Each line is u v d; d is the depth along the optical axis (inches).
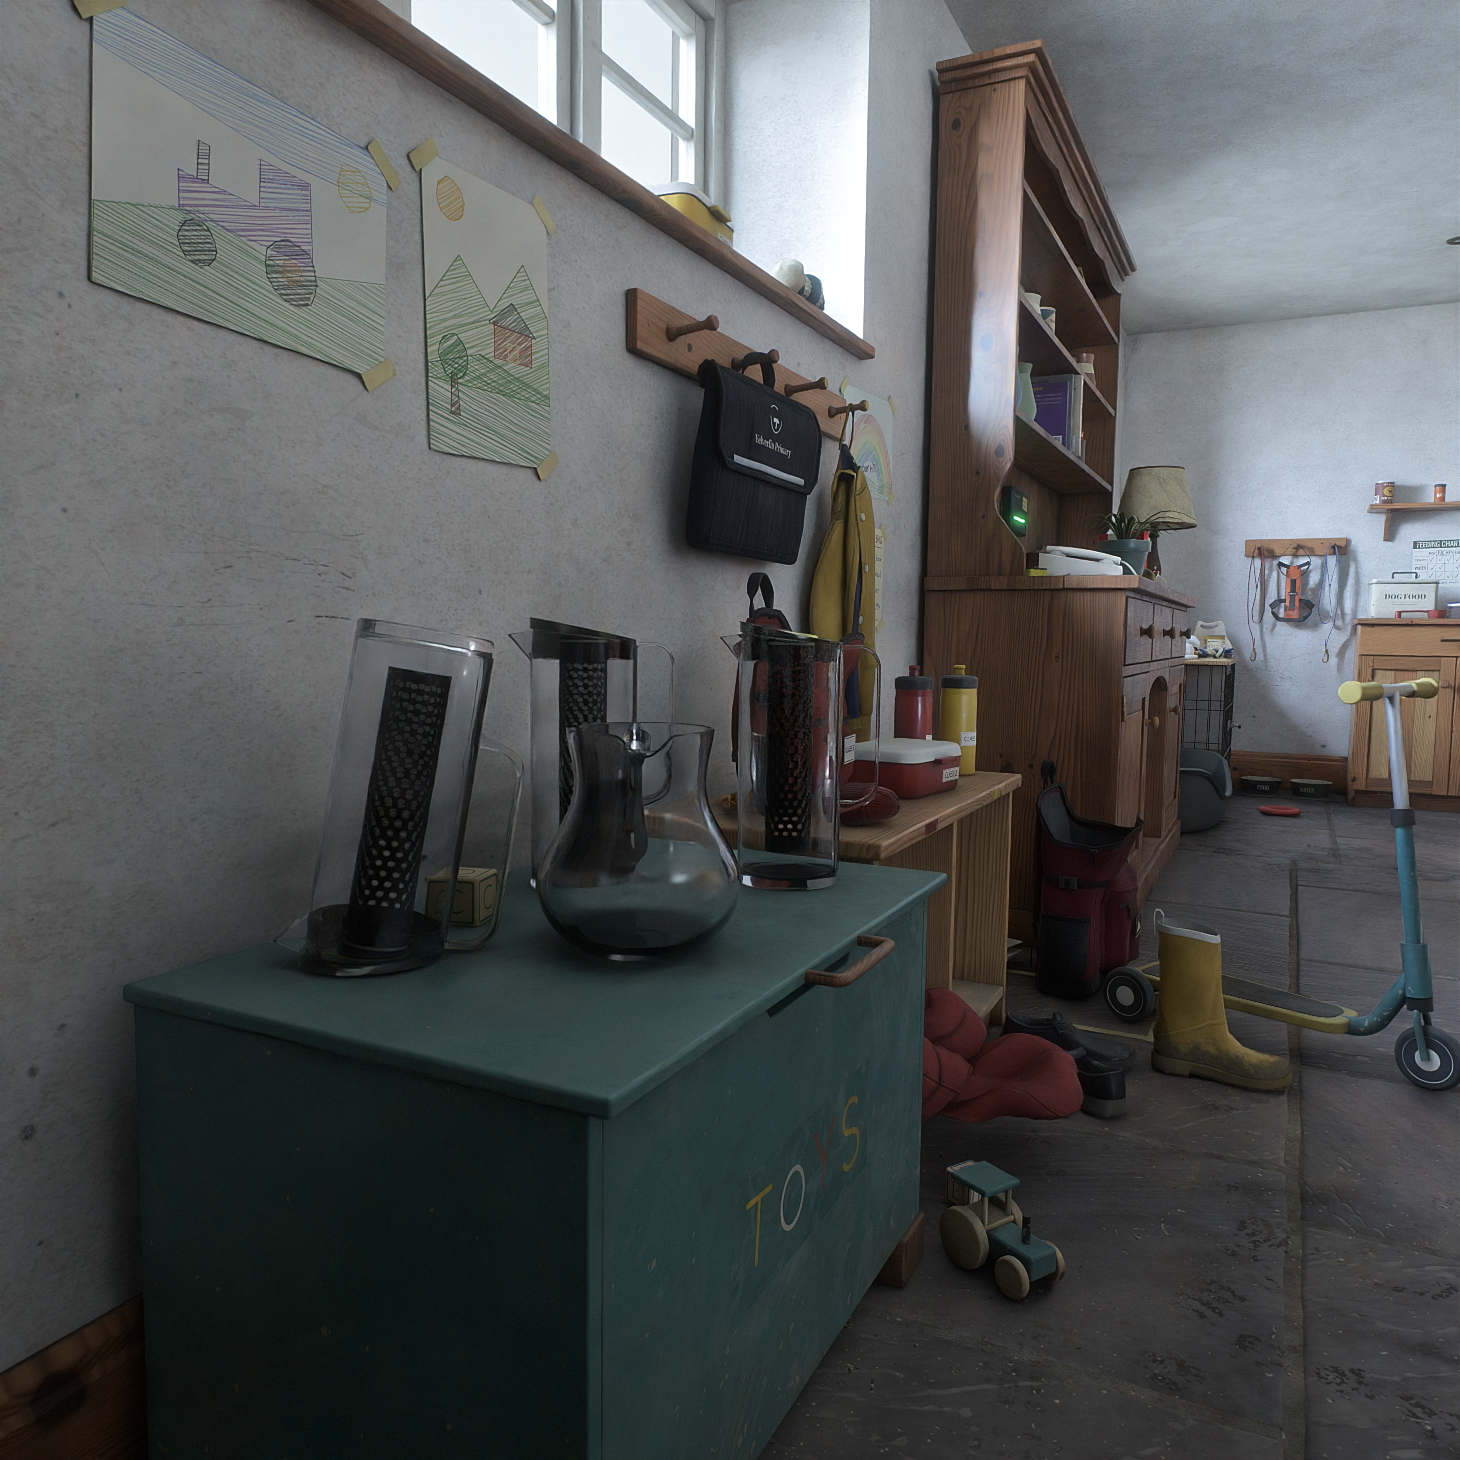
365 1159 28.98
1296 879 133.15
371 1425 29.55
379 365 42.67
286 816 39.92
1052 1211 55.28
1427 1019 71.35
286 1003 31.07
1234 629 212.74
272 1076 30.35
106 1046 34.18
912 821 59.47
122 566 33.88
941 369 102.57
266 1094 30.50
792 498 70.66
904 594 101.78
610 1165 26.60
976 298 100.70
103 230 32.71
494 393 48.82
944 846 67.39
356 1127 29.04
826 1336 40.60
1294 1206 56.37
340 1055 29.13
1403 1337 45.67
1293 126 128.02
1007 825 80.27
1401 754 71.07
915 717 75.36
